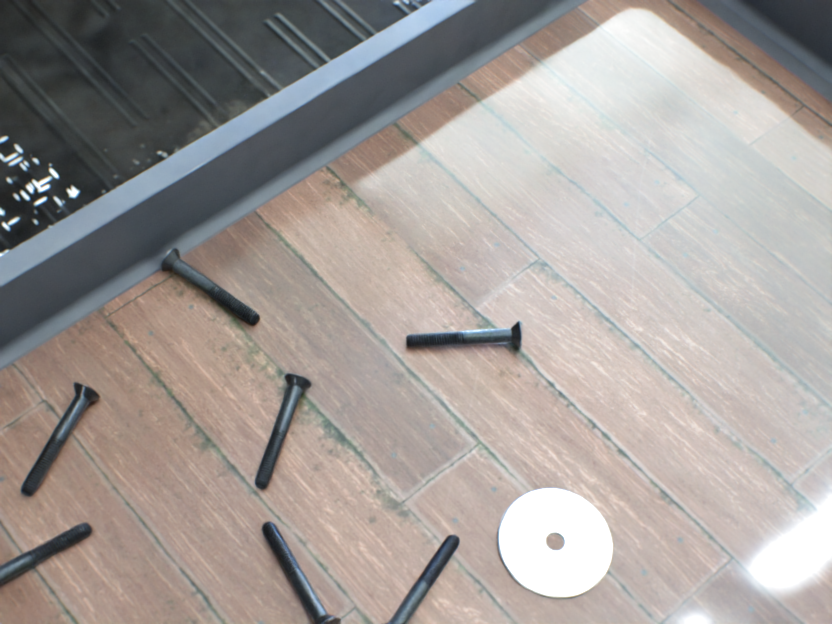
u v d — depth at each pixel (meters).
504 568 0.478
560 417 0.514
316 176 0.574
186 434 0.501
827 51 0.619
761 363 0.533
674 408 0.519
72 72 1.661
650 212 0.573
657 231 0.567
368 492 0.492
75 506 0.482
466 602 0.470
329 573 0.473
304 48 1.705
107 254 0.518
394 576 0.474
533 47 0.624
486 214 0.567
